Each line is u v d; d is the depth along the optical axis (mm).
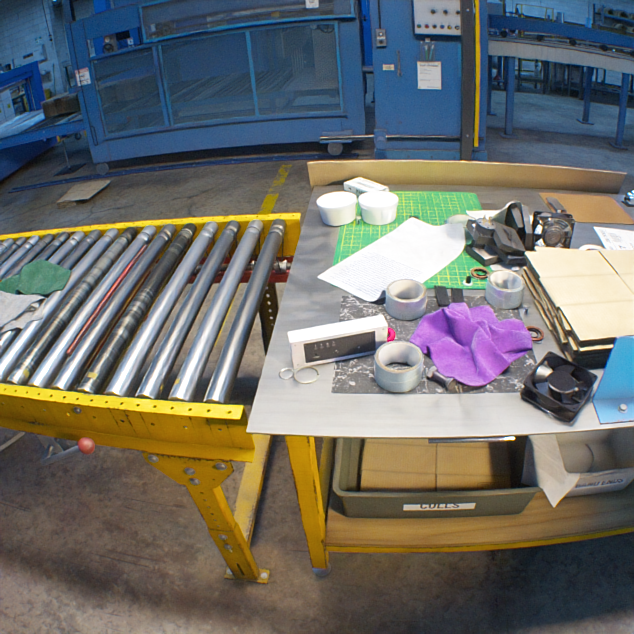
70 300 1243
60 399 932
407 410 844
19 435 1924
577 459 1343
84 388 951
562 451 1380
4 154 5322
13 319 1181
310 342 928
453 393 863
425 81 3734
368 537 1245
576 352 862
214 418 929
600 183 1536
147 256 1405
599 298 939
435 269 1204
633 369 741
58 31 18101
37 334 1170
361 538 1244
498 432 777
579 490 1211
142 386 946
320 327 949
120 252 1496
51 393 948
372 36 3556
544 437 1263
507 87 4611
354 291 1155
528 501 1175
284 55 3971
